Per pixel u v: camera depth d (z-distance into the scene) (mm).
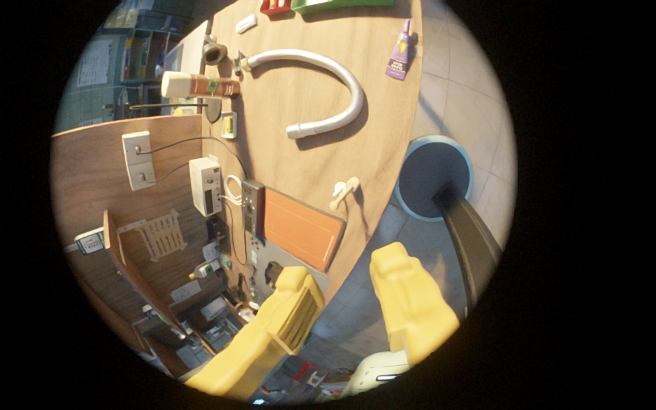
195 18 1757
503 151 358
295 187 360
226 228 610
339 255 327
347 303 1231
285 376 2969
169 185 529
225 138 482
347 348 1363
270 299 69
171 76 248
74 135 206
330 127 261
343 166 283
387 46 182
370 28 186
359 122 248
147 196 463
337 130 275
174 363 431
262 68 339
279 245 429
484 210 480
